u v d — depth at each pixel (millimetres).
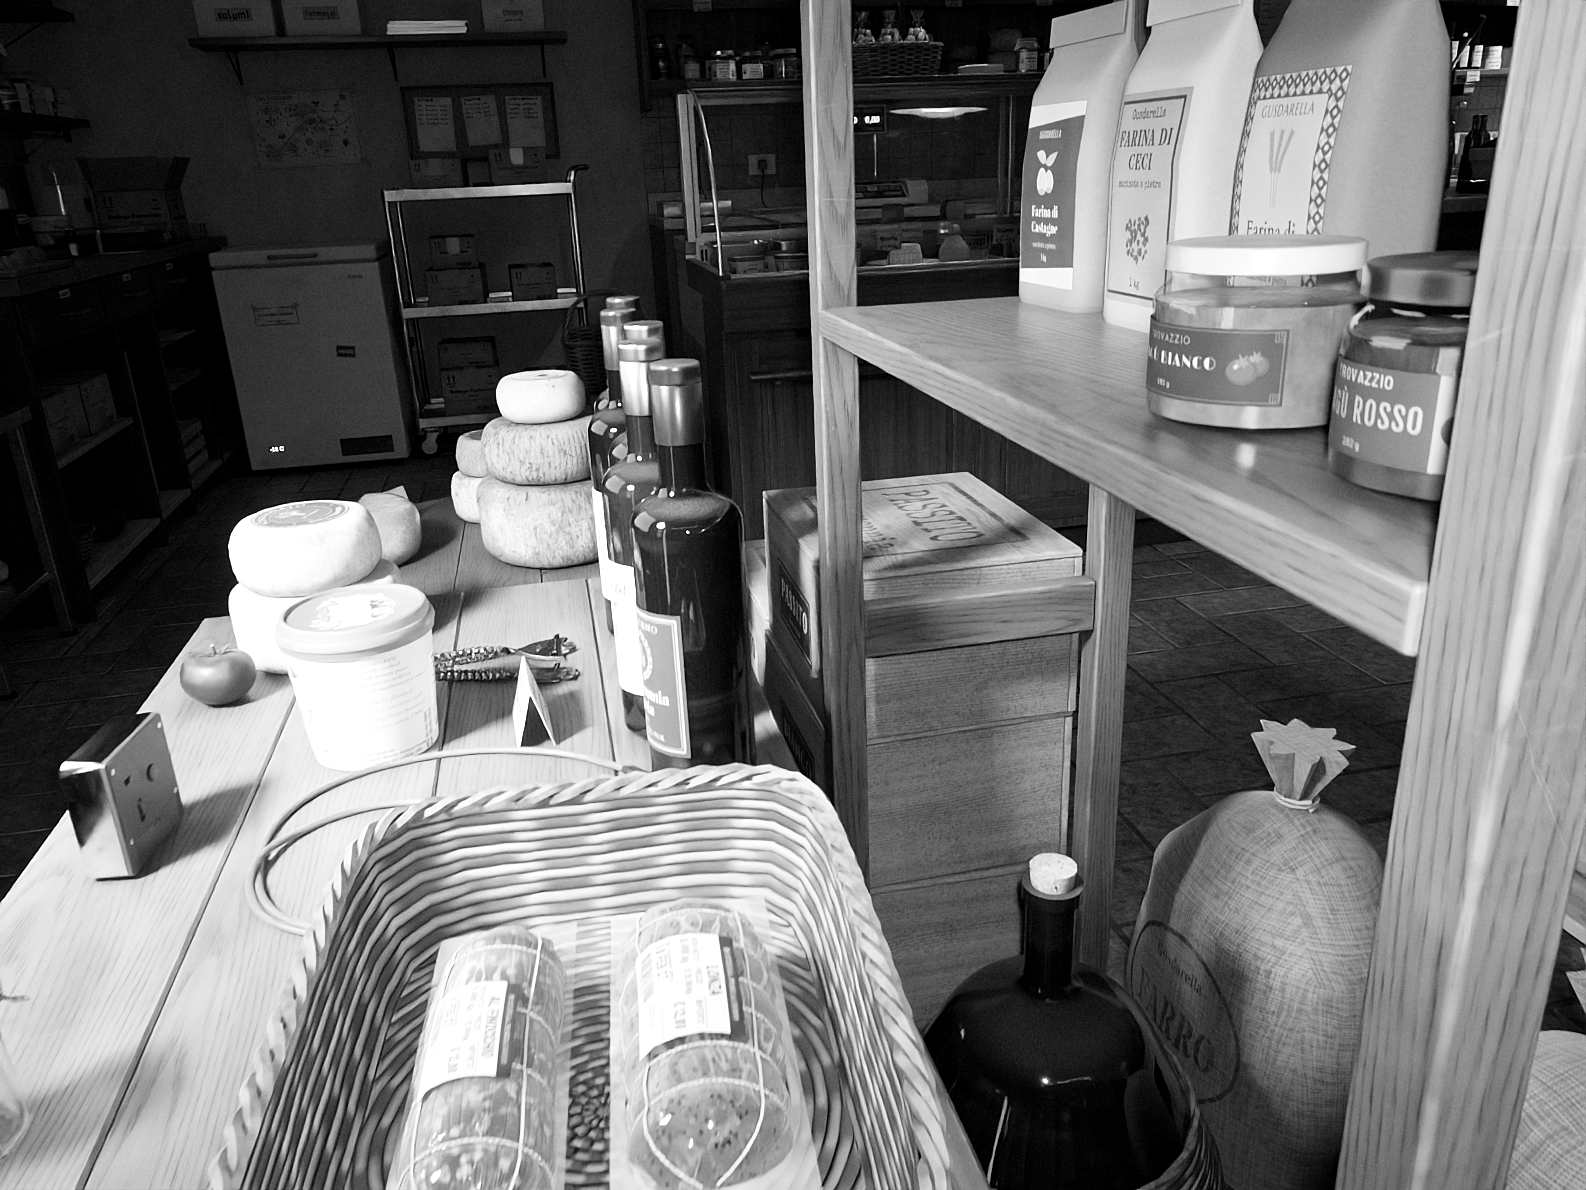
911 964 1310
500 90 4936
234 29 4474
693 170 3393
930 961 1314
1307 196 593
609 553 868
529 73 4953
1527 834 310
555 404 1374
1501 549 290
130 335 3955
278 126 4819
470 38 4634
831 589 1057
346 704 858
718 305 2955
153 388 4024
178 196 4559
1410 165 571
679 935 569
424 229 5066
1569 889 321
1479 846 309
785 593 1358
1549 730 300
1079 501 3302
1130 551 1109
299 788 860
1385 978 352
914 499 1375
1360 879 1204
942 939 1307
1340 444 407
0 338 2925
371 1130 540
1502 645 293
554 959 584
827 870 637
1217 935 1242
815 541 1239
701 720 782
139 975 663
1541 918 322
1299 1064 1194
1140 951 1398
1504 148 276
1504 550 289
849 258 962
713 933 572
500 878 678
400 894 651
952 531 1253
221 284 4430
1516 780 303
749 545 1828
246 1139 439
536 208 5133
